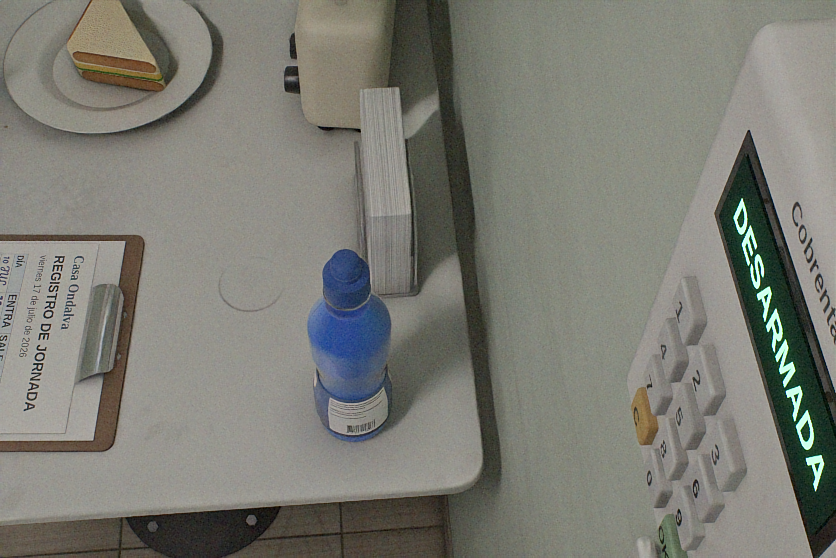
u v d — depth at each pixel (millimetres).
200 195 1107
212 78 1195
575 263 622
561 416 691
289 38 1136
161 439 959
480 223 1048
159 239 1076
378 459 953
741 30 348
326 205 1103
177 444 957
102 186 1110
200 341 1014
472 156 1082
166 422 968
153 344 1011
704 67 385
